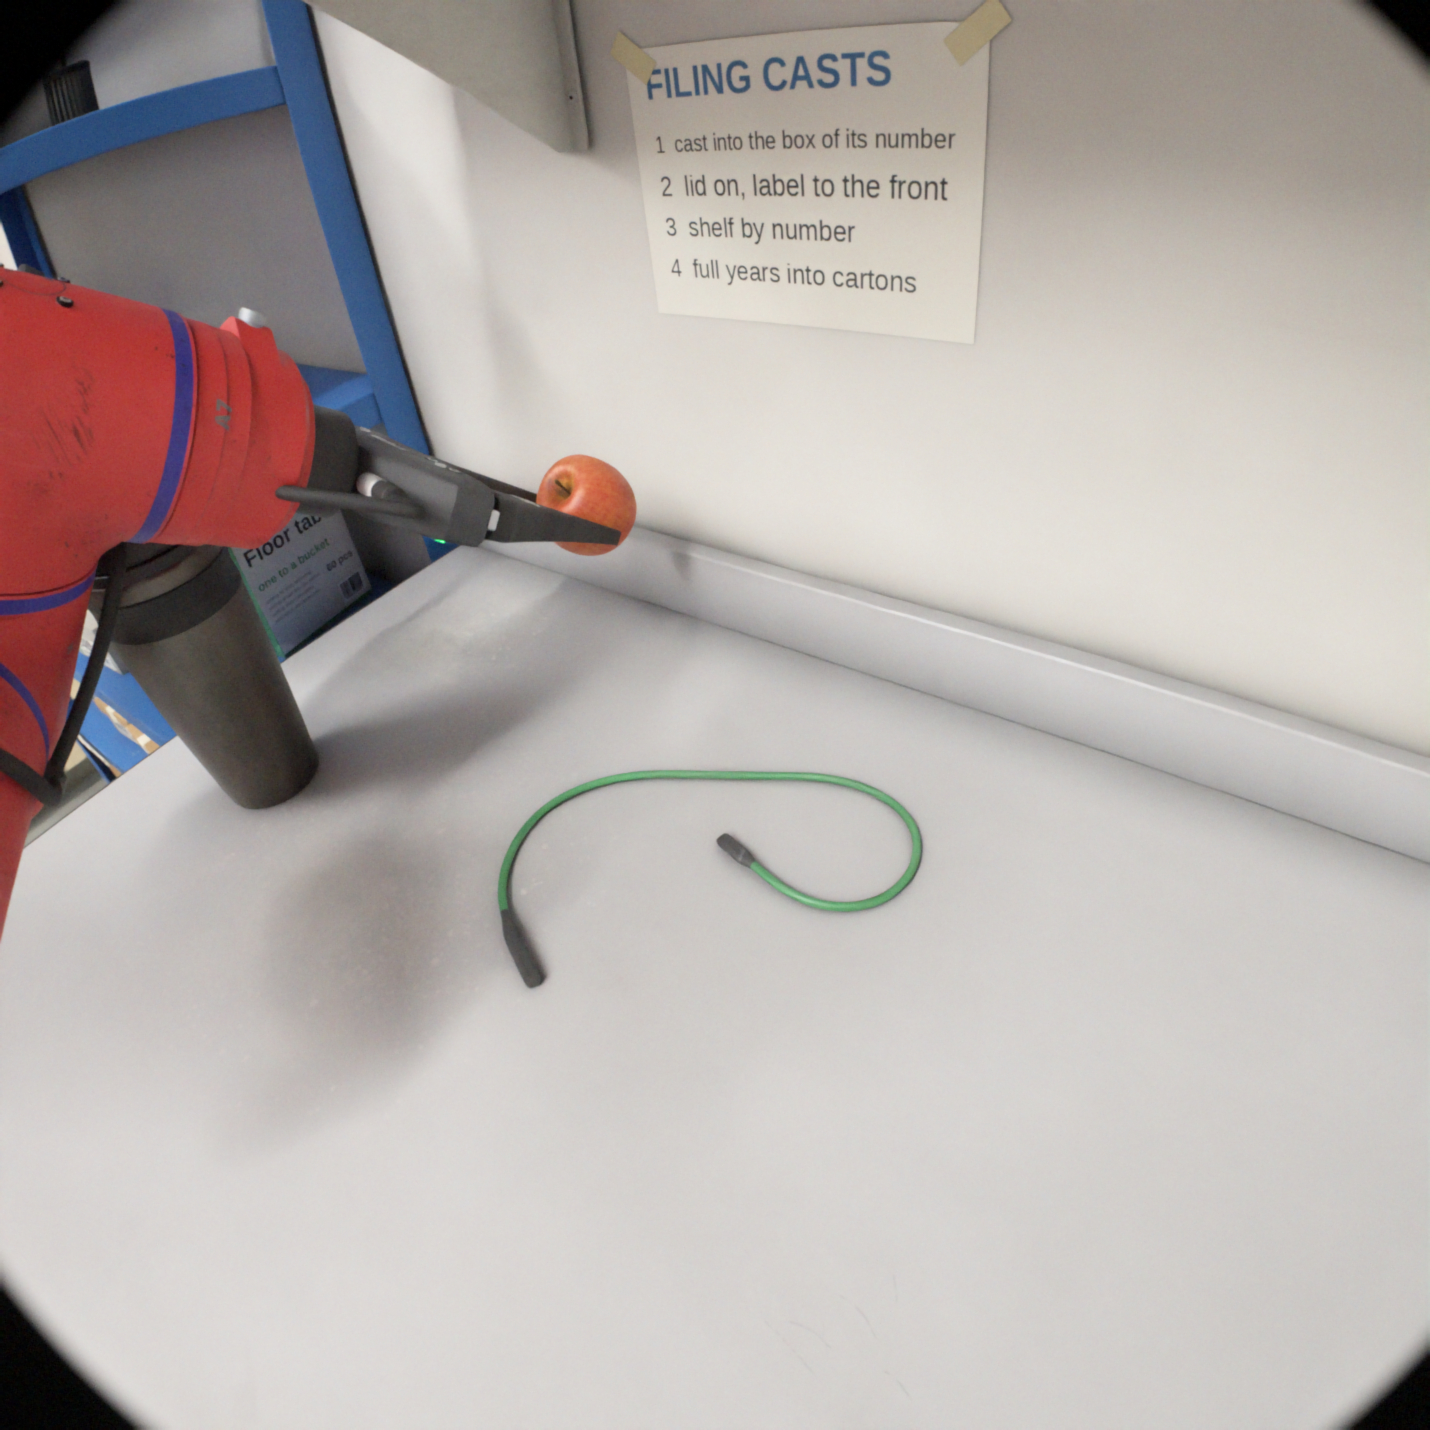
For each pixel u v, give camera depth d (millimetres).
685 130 431
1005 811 477
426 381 685
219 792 532
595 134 462
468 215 551
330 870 476
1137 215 343
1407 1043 348
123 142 443
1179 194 329
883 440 485
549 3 413
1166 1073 354
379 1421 269
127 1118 362
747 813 489
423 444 726
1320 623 404
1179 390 379
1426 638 376
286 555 787
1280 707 444
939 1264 305
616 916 440
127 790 539
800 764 517
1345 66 264
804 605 572
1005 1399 267
